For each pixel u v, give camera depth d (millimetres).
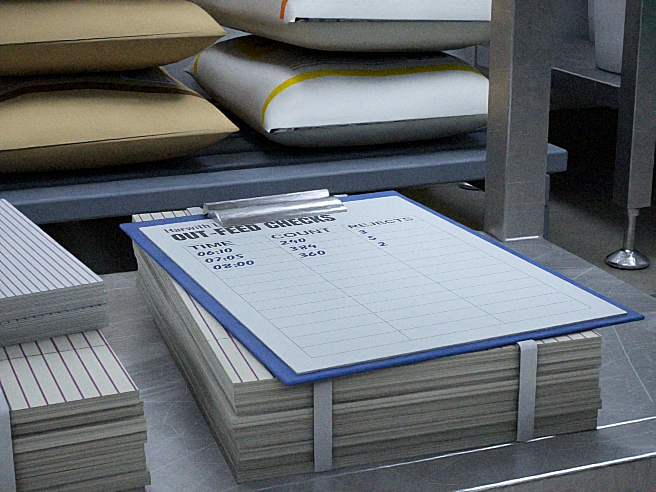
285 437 655
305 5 1496
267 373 648
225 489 647
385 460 677
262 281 776
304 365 646
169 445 696
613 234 1948
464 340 679
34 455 594
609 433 709
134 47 1436
